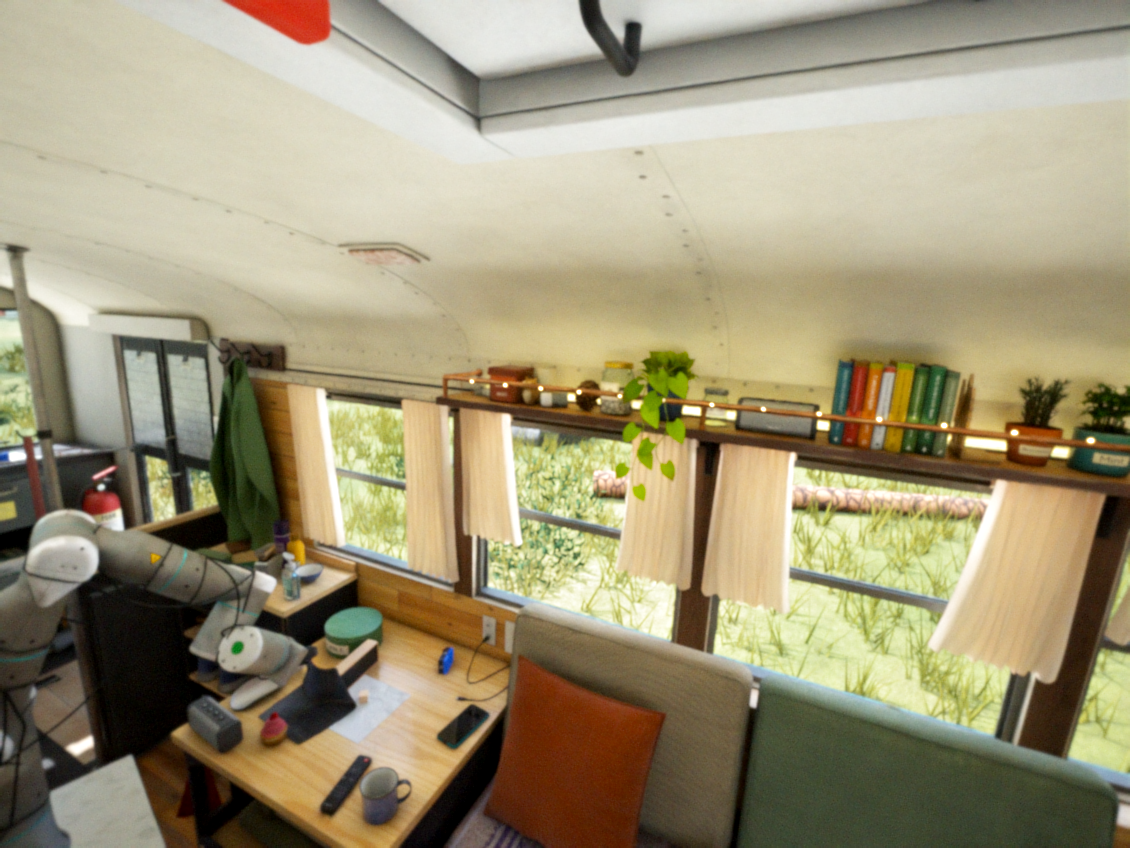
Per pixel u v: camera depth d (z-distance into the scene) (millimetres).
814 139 476
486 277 1178
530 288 1200
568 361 1447
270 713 1458
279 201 835
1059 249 665
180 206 919
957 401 1078
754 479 1239
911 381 985
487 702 1547
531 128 445
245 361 2033
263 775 1266
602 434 1473
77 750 1989
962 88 334
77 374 2686
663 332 1256
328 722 1437
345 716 1463
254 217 947
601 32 290
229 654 1151
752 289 984
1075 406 996
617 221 768
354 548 2036
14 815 1015
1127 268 687
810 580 1311
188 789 1509
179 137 589
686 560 1357
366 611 1845
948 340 999
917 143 464
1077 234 619
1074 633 1054
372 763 1316
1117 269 694
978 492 1112
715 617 1410
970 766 1012
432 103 409
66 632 2650
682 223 743
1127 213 554
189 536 2097
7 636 914
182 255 1384
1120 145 432
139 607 1931
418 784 1263
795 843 1146
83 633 1802
